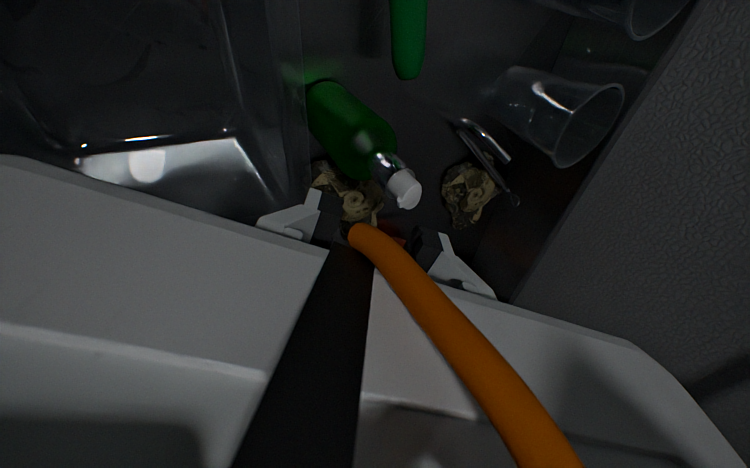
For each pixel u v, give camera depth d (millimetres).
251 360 50
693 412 87
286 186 291
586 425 68
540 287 494
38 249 51
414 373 61
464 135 345
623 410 77
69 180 64
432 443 54
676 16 259
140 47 183
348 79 254
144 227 62
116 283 51
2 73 165
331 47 232
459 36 276
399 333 67
